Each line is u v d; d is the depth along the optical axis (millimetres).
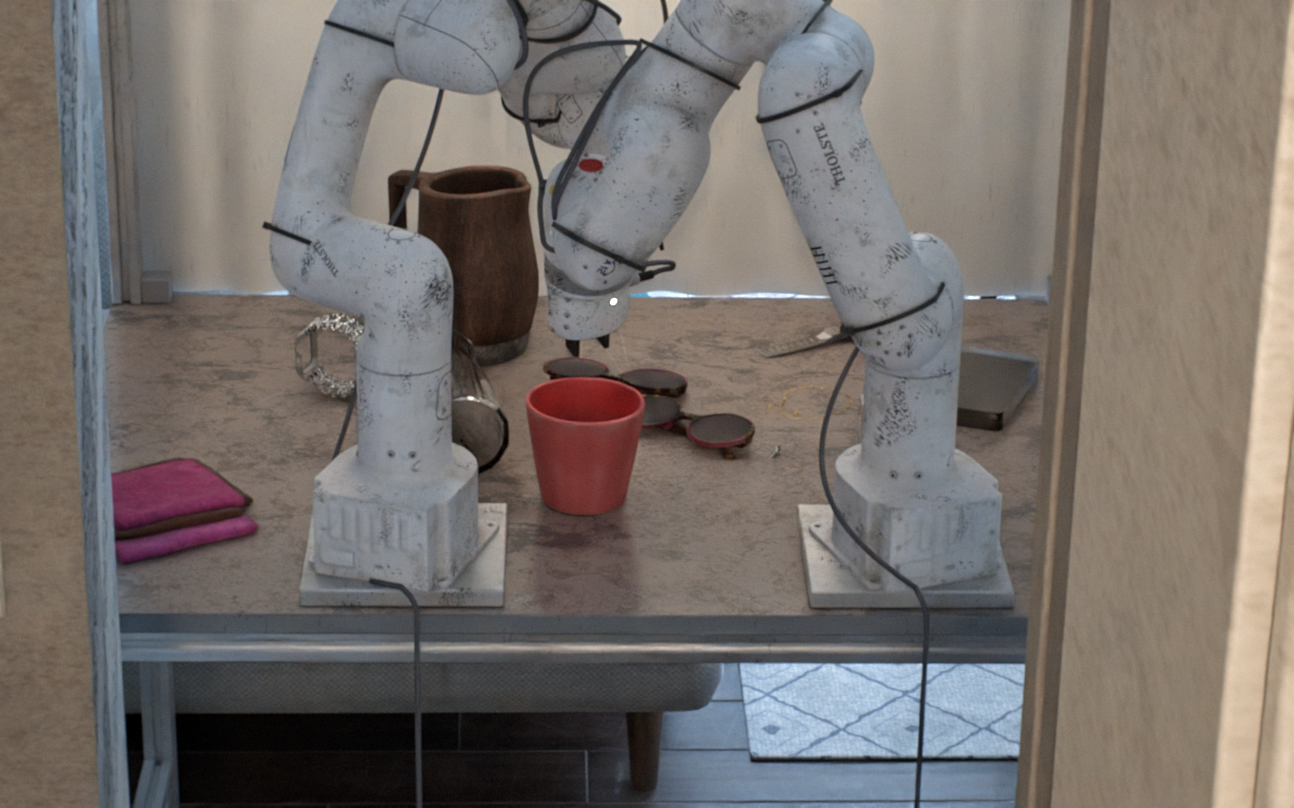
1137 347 496
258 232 3286
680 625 2655
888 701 4062
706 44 2564
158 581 2694
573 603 2668
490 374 3122
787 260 3322
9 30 1627
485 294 3099
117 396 3057
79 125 1725
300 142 2655
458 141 3266
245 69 3218
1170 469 470
